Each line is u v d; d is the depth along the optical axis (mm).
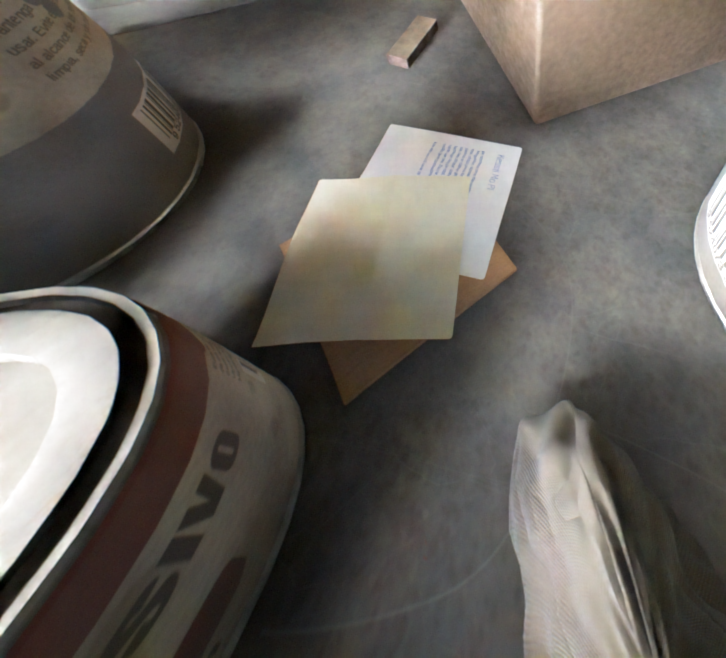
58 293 166
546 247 302
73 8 280
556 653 184
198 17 456
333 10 468
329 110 380
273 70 410
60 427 143
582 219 316
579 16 305
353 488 229
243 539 195
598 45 335
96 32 285
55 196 264
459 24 456
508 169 341
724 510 227
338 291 280
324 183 333
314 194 327
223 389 179
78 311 164
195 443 162
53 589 136
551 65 326
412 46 415
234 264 296
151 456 147
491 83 402
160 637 172
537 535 196
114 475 138
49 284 285
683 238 308
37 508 135
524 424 229
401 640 208
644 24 338
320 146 355
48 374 157
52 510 136
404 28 451
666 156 352
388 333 264
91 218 280
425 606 211
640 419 244
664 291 285
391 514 224
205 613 188
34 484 138
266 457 203
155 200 307
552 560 192
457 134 364
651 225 314
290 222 314
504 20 350
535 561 197
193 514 167
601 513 188
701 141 362
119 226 293
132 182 291
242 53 424
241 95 390
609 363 259
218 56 421
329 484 230
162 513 155
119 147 281
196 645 190
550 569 193
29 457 146
